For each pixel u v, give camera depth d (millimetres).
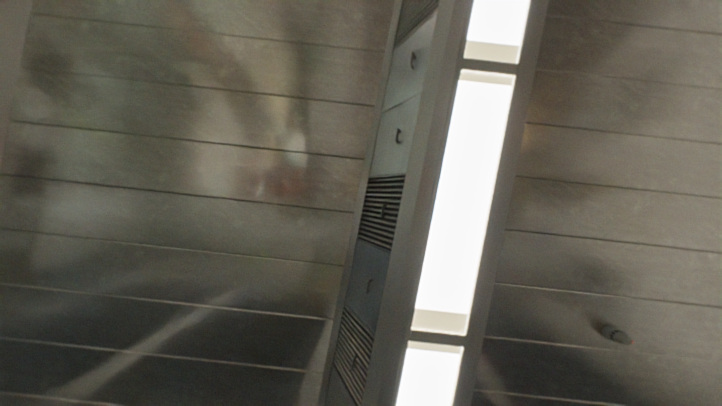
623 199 822
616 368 823
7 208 822
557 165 822
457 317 546
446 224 546
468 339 538
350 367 685
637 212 822
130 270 822
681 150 822
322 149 824
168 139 823
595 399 822
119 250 821
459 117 546
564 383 823
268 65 821
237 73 822
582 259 822
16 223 821
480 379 822
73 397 822
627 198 822
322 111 823
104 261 822
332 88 822
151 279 822
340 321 775
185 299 822
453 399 538
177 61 821
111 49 821
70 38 821
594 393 822
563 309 822
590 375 823
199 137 822
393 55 771
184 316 822
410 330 538
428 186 550
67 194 822
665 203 823
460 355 541
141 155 822
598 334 821
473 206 546
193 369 823
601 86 822
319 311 822
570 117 822
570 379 823
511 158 550
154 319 822
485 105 546
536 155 822
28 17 820
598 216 822
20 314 822
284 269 821
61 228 821
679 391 823
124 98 821
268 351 822
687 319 821
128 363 823
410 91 651
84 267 822
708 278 822
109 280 822
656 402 822
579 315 821
